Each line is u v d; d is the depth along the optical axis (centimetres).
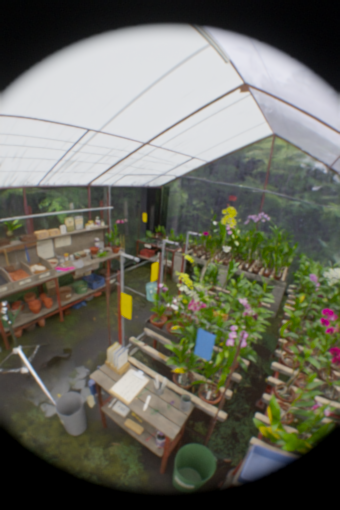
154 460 161.6
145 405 139.0
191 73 171.9
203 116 261.8
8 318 192.4
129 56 133.3
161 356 183.2
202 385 156.0
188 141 331.4
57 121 182.4
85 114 187.1
